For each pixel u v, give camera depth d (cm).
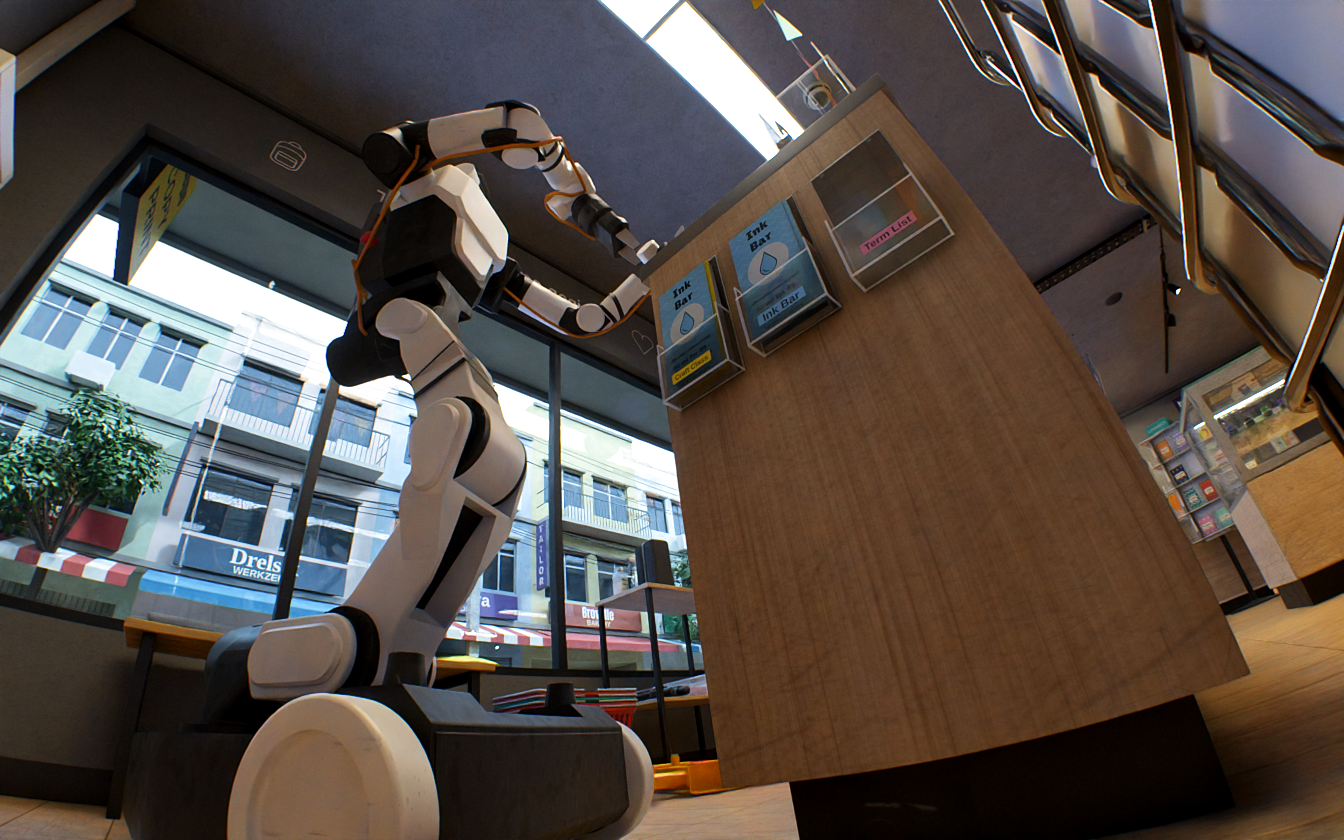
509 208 315.4
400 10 214.0
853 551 51.2
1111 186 72.2
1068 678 34.7
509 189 304.7
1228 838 22.3
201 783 41.6
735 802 102.2
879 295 59.4
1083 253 401.2
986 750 39.5
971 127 305.0
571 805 56.2
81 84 155.5
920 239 57.9
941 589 44.1
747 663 54.7
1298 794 22.9
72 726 91.9
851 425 56.4
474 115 103.5
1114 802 31.6
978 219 53.4
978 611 41.2
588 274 368.5
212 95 205.1
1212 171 42.9
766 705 51.4
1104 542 36.3
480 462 77.3
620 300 150.2
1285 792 24.1
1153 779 30.4
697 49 252.2
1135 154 62.4
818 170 73.6
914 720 41.3
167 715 110.2
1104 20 46.7
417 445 75.2
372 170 103.1
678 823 85.1
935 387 51.1
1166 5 31.3
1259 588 322.1
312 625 63.6
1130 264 428.4
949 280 53.7
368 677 61.4
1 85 96.0
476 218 116.1
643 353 378.5
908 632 44.7
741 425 67.4
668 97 272.8
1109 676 32.8
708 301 76.8
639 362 369.3
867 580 49.2
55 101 145.1
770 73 267.9
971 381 48.6
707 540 64.7
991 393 46.9
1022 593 39.3
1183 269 442.5
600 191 315.7
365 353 100.6
